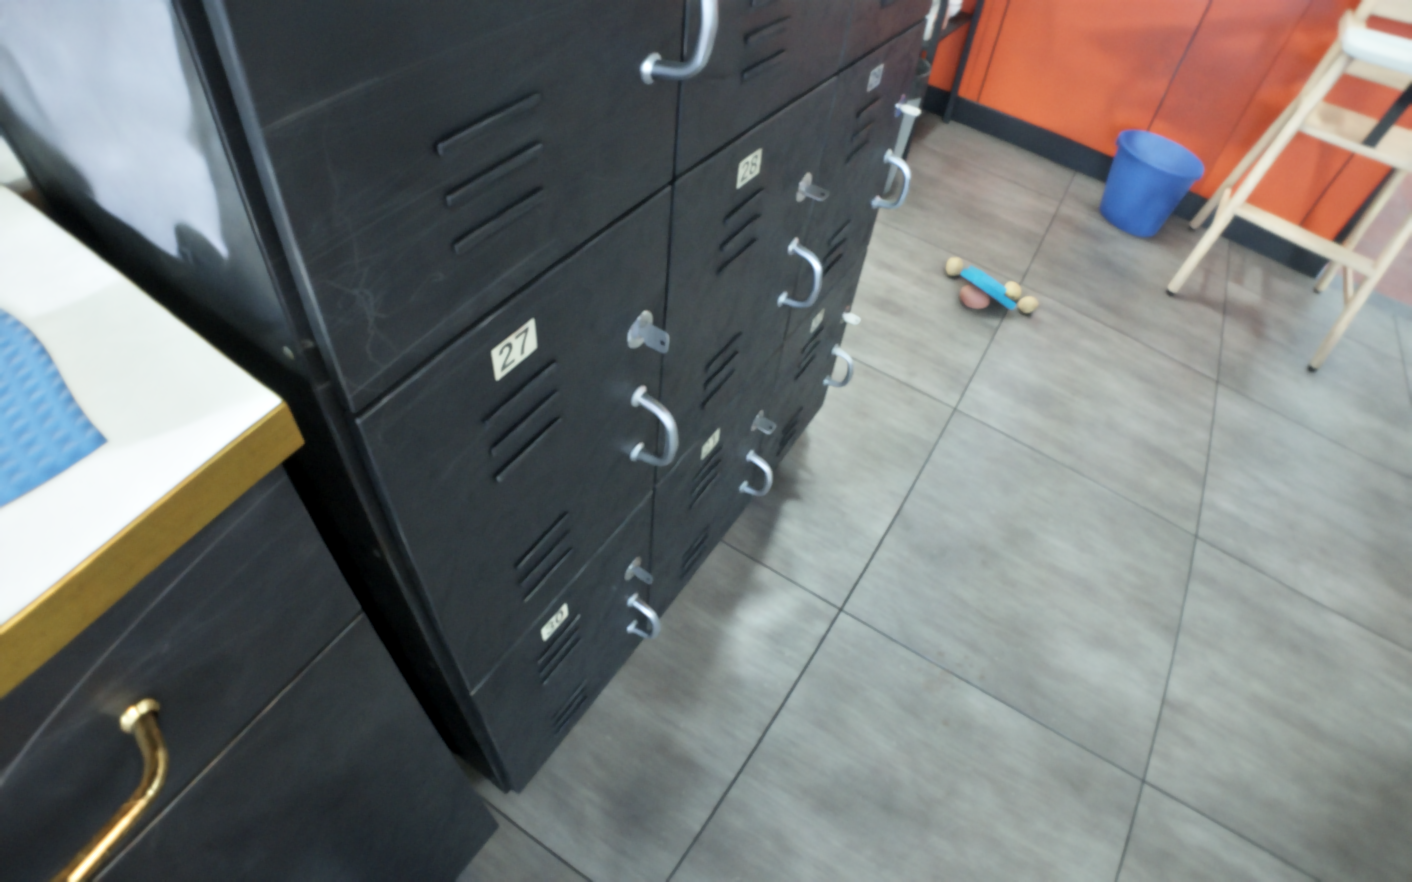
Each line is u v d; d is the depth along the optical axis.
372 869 0.643
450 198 0.361
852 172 0.927
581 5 0.371
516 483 0.571
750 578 1.305
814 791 1.069
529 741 0.901
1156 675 1.208
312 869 0.541
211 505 0.298
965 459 1.513
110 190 0.386
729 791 1.064
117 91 0.292
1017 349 1.757
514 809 1.026
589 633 0.900
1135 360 1.773
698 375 0.799
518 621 0.698
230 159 0.267
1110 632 1.263
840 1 0.643
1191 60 1.998
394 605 0.587
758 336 0.914
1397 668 1.228
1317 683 1.202
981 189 2.269
